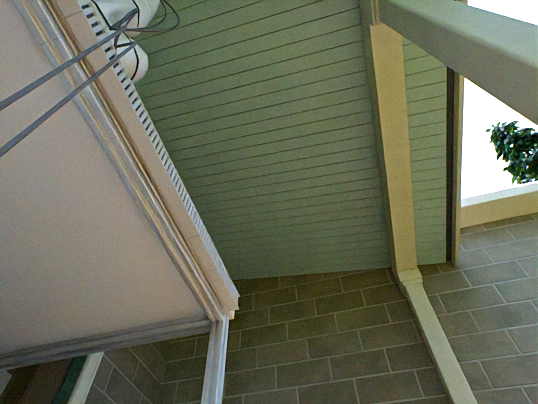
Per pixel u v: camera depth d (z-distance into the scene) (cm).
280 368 279.1
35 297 90.7
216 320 91.4
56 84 59.4
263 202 300.7
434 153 249.5
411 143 247.7
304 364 275.9
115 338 96.4
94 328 98.2
